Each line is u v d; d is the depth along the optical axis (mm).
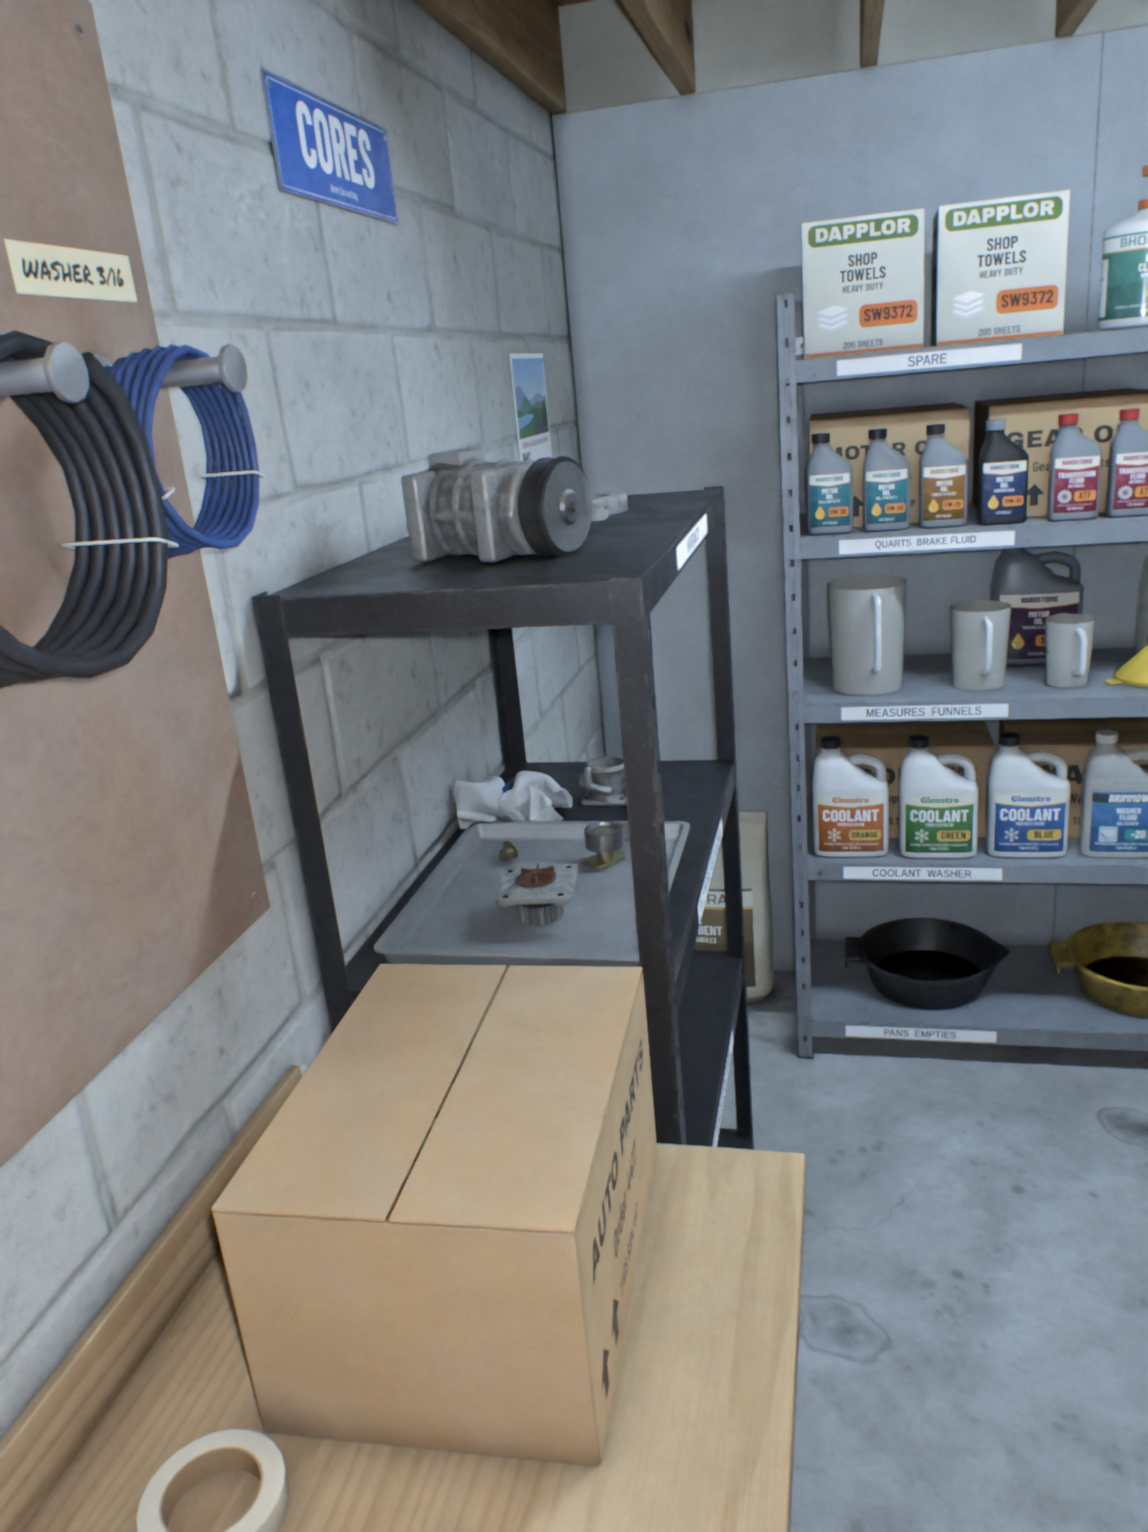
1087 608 2819
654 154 2685
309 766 1373
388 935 1547
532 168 2537
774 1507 886
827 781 2689
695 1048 2018
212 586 1239
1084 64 2448
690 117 2643
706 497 1911
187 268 1199
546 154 2672
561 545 1407
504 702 2264
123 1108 1078
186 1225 1151
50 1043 947
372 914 1643
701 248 2731
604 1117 988
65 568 972
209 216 1242
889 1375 1997
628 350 2846
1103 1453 1825
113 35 1081
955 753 2646
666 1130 1441
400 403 1775
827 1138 2612
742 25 2662
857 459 2510
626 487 2962
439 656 1925
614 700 3168
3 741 898
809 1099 2754
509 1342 904
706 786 2070
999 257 2238
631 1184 1118
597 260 2790
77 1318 1012
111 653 863
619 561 1344
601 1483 918
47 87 958
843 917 3242
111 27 1079
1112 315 2263
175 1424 1008
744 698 3086
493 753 2211
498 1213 879
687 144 2663
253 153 1336
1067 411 2390
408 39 1820
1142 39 2412
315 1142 983
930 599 2893
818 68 2658
